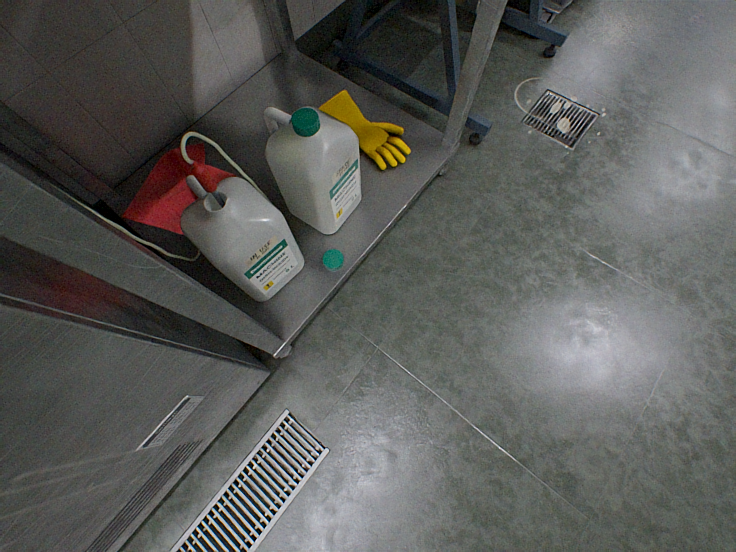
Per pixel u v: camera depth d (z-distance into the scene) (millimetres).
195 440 601
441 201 1012
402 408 806
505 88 1169
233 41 973
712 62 1179
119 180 949
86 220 229
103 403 328
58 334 240
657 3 1301
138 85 843
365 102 1001
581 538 702
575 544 699
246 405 821
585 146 1067
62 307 254
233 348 638
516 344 851
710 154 1039
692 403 788
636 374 815
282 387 833
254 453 782
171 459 561
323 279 800
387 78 1115
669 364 821
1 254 254
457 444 774
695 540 694
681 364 820
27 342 224
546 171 1038
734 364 815
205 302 403
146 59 823
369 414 804
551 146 1071
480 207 999
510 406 799
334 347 864
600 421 781
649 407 788
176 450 556
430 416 797
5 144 708
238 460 778
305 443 787
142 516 617
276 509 741
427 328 874
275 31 1064
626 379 812
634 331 852
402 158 895
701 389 798
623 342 844
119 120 856
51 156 726
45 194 200
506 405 800
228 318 473
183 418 499
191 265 826
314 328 884
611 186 1010
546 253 938
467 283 915
